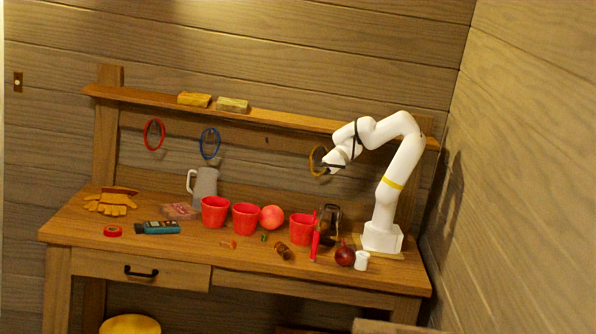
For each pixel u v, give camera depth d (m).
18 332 3.012
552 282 1.471
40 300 2.958
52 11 2.548
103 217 2.421
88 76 2.626
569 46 1.586
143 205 2.578
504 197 1.850
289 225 2.614
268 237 2.476
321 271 2.281
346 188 2.761
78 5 2.539
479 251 1.992
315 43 2.566
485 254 1.935
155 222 2.379
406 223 2.730
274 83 2.620
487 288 1.875
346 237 2.590
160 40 2.574
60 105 2.667
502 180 1.888
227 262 2.273
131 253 2.268
